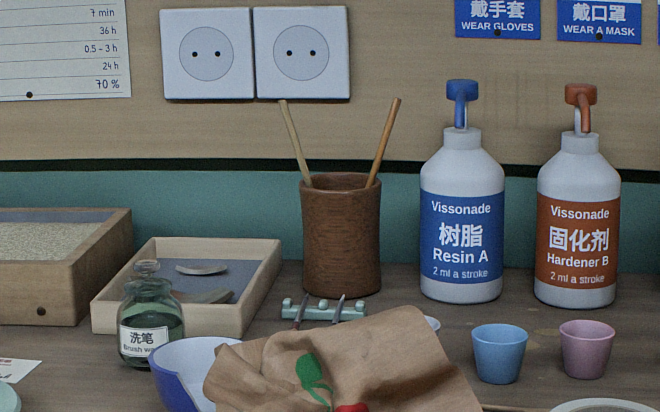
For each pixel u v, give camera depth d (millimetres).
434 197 1022
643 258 1105
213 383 779
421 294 1080
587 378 886
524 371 911
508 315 1021
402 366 768
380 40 1072
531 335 976
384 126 1103
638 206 1087
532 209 1117
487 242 1025
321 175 1094
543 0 1018
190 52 1112
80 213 1193
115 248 1146
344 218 1045
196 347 878
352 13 1068
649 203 1083
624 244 1105
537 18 1025
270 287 1117
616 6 1001
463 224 1017
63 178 1225
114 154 1180
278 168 1165
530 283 1092
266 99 1121
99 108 1165
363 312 1020
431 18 1052
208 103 1137
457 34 1050
